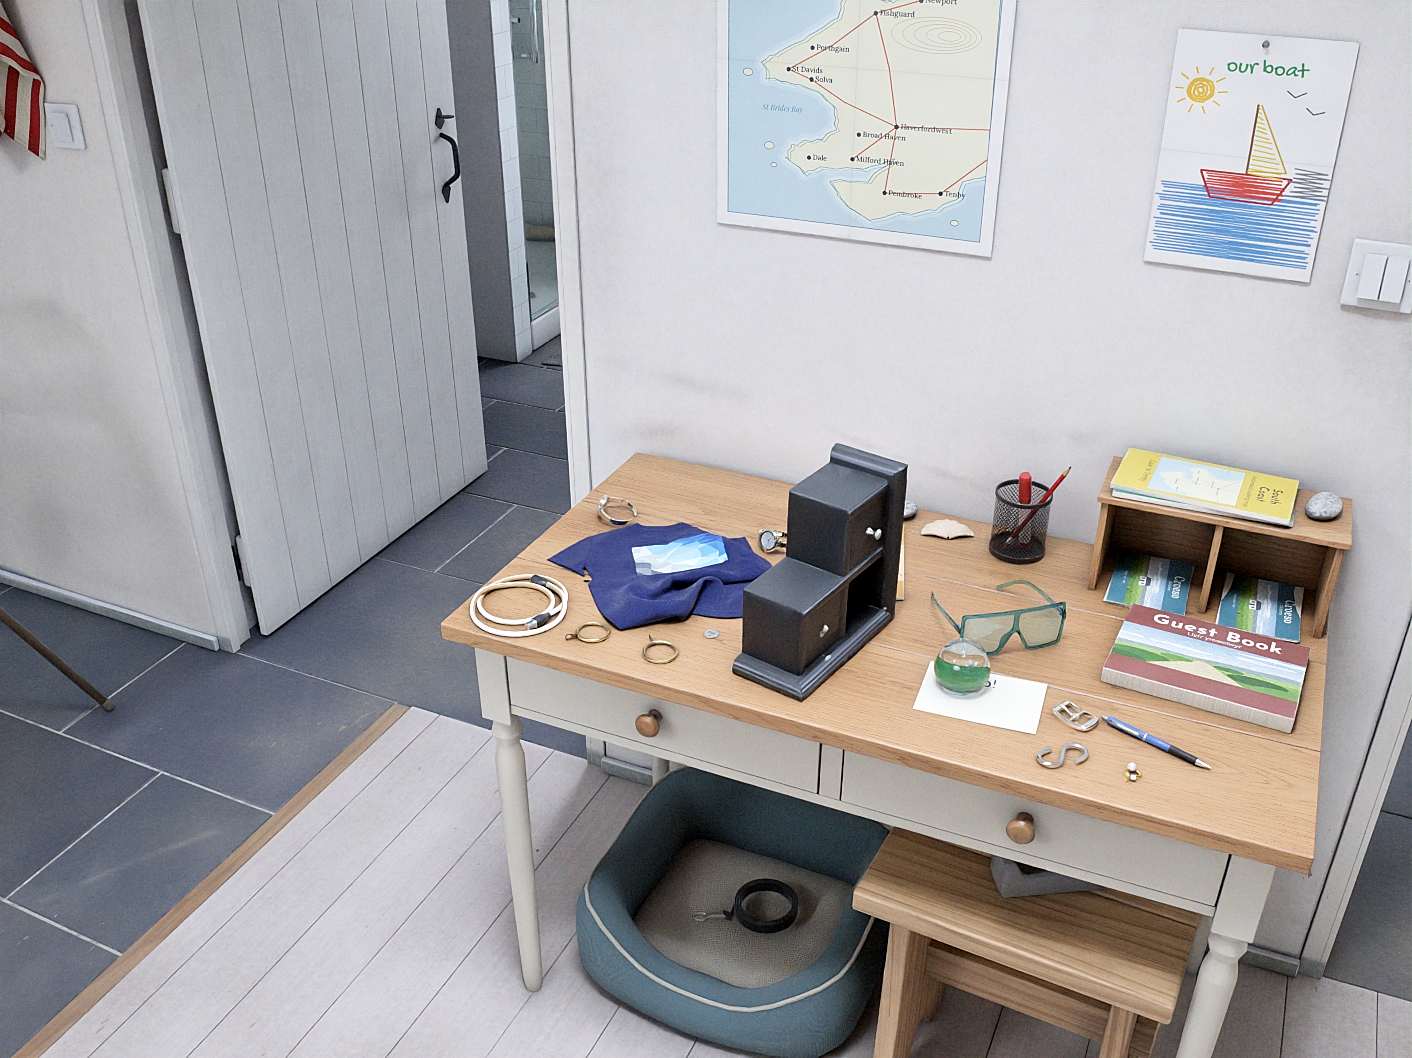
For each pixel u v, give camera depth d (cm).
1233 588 179.1
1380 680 183.1
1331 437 170.8
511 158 420.9
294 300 286.3
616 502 200.6
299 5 268.1
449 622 173.3
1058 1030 203.1
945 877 171.3
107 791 254.2
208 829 244.7
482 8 394.3
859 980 194.5
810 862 225.3
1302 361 168.0
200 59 247.0
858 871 219.9
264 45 261.5
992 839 154.1
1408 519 171.2
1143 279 172.0
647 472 212.1
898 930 173.5
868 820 220.0
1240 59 154.5
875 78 174.5
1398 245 156.0
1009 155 172.1
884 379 195.1
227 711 277.3
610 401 218.5
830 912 217.2
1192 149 161.5
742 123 185.5
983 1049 200.1
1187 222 165.8
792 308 196.2
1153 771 145.5
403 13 299.4
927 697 158.0
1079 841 148.8
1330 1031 201.6
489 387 432.3
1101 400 182.2
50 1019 205.0
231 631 294.2
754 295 198.0
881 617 170.9
